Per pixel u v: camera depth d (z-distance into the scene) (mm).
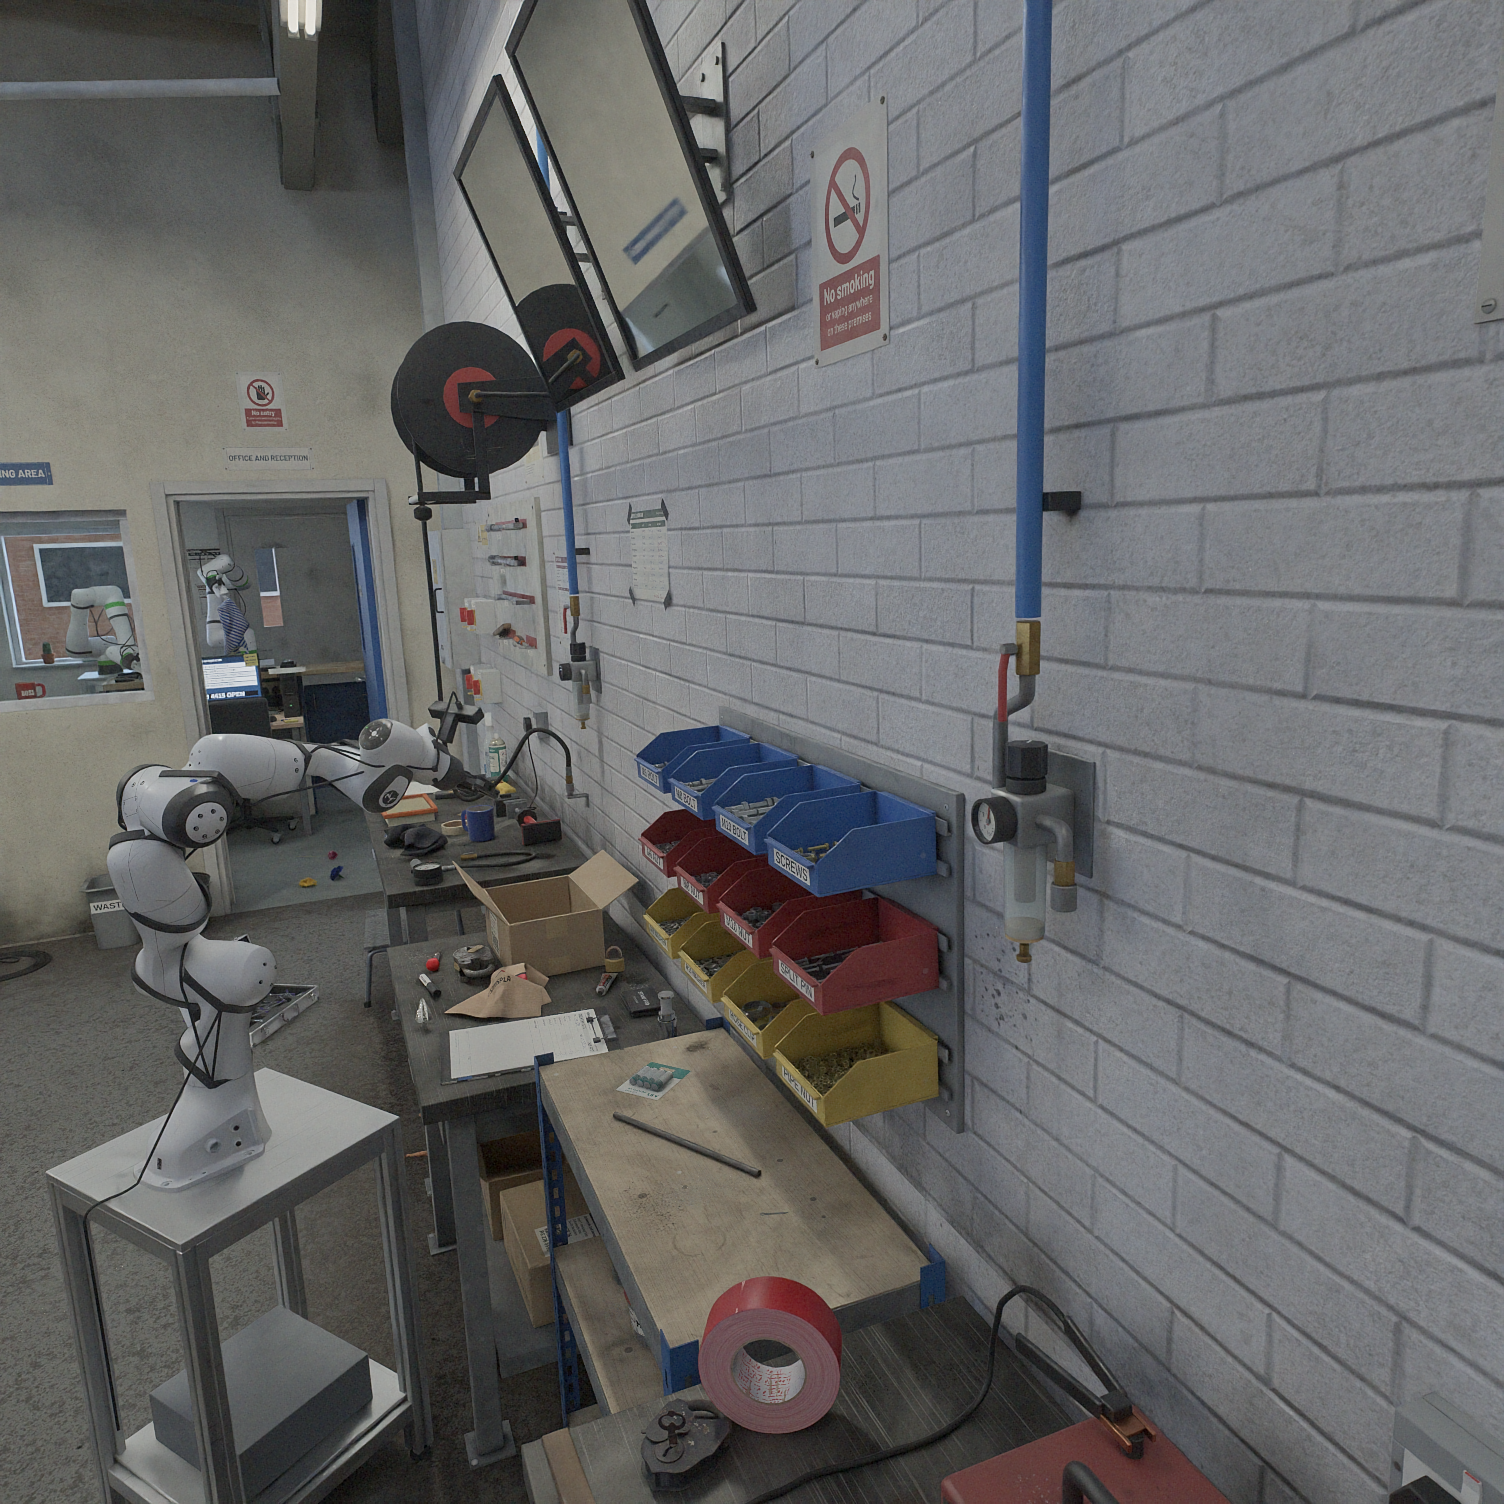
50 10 4676
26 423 4881
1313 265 789
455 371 2756
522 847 3245
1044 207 986
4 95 4009
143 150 4874
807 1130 1751
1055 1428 1164
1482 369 688
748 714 1911
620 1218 1545
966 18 1131
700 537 2039
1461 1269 769
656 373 2171
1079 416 1035
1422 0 700
